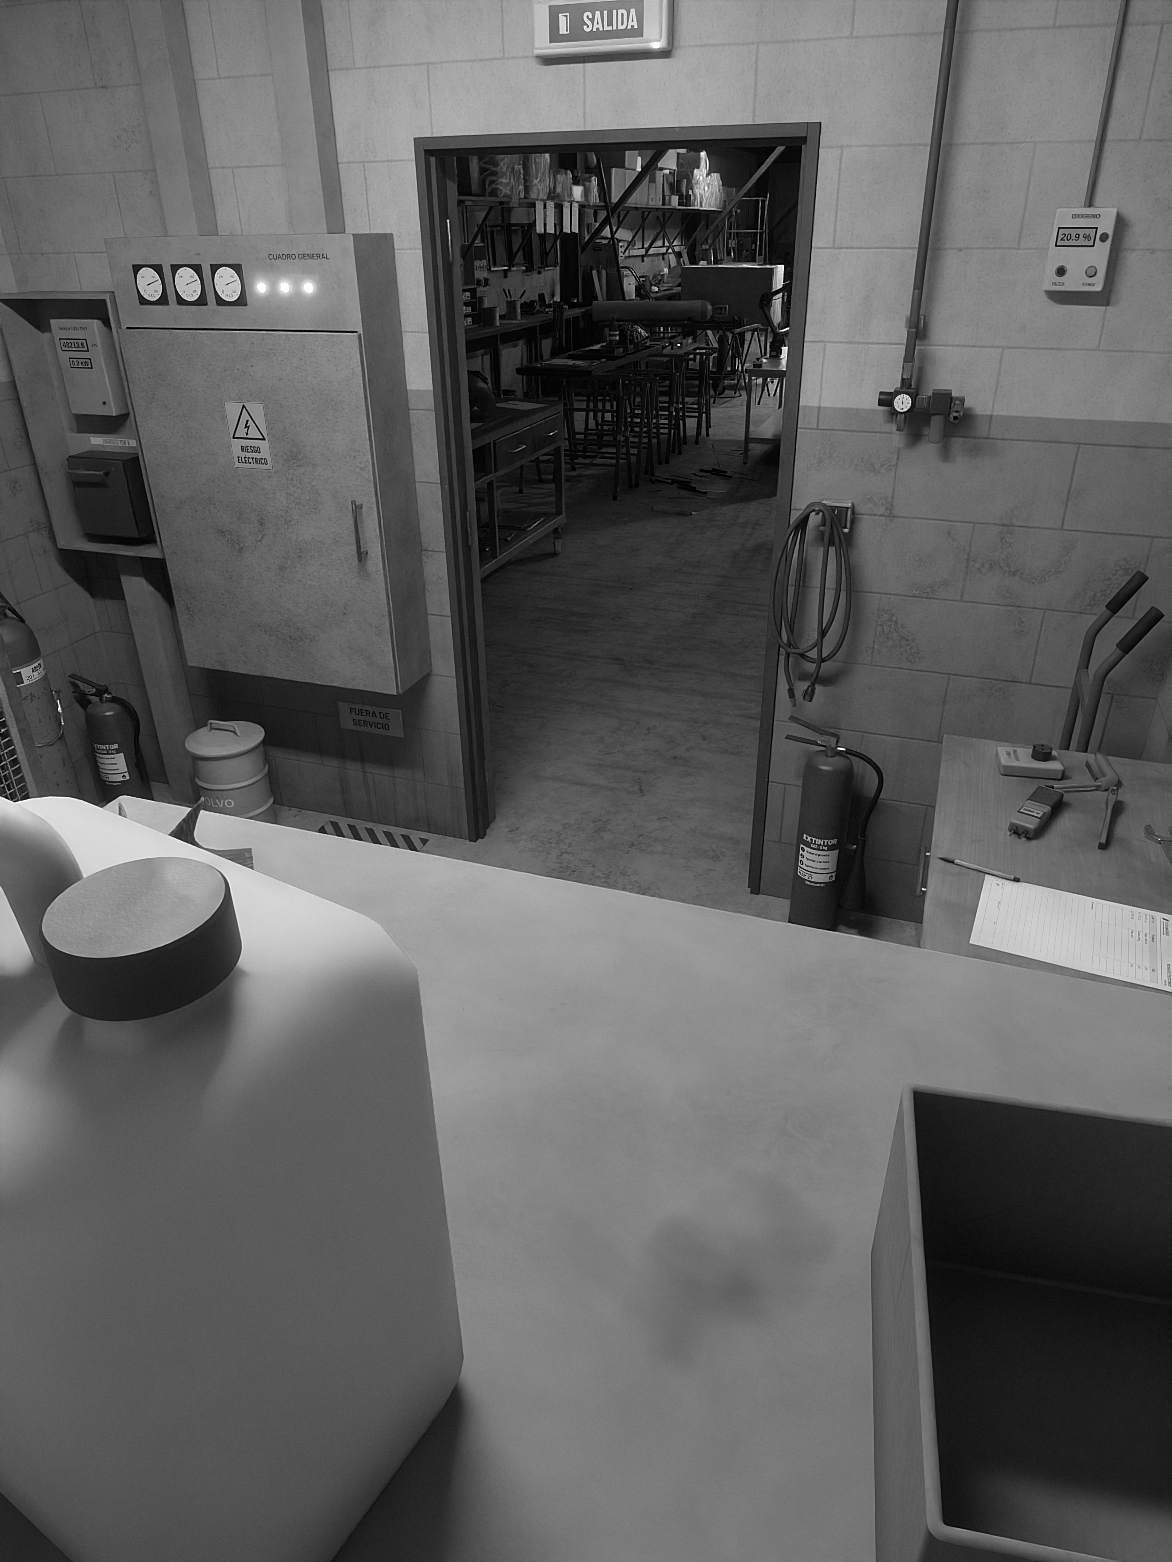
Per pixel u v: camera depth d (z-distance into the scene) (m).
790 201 24.213
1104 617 2.342
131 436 3.145
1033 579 2.499
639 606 5.591
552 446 6.065
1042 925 1.622
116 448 3.184
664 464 8.877
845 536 2.603
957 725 2.732
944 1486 0.351
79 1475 0.256
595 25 2.214
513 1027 0.563
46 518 3.315
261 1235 0.256
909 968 0.604
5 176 2.919
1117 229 2.124
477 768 3.360
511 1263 0.434
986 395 2.349
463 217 10.243
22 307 3.006
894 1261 0.362
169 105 2.571
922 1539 0.261
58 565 3.389
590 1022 0.566
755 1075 0.529
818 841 2.820
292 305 2.593
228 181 2.709
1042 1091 0.517
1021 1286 0.418
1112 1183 0.388
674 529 6.988
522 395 12.327
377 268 2.583
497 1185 0.470
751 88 2.225
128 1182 0.220
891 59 2.119
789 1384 0.387
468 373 5.525
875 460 2.495
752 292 12.218
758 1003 0.578
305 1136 0.262
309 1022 0.262
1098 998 0.578
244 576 3.009
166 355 2.756
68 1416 0.237
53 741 3.186
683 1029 0.560
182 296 2.674
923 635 2.652
